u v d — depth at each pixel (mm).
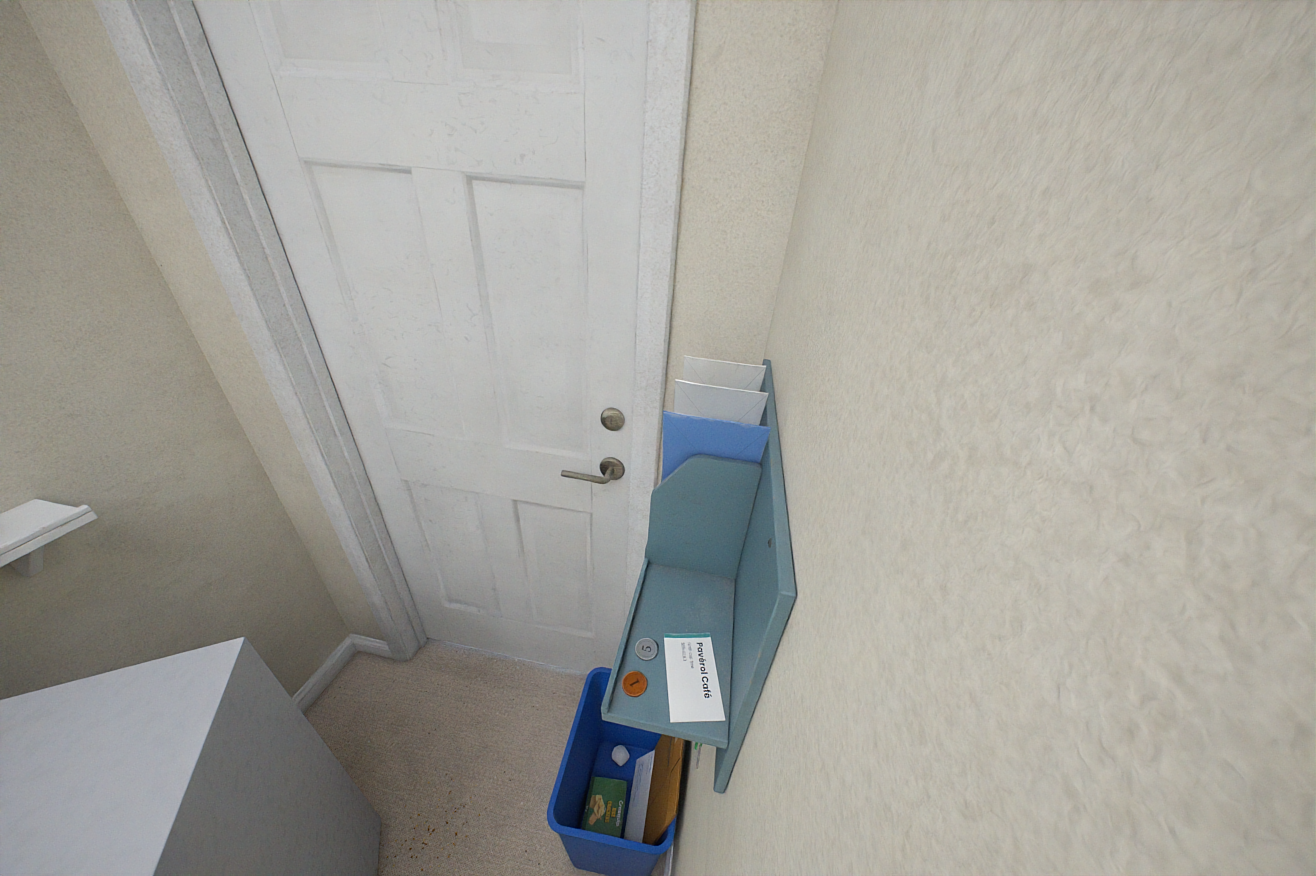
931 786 108
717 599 504
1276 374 54
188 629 1057
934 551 124
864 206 256
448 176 782
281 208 871
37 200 732
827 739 182
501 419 1052
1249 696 51
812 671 216
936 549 123
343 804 985
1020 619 88
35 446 772
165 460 960
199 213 801
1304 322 52
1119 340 76
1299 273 53
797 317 446
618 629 1405
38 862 494
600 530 1183
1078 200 90
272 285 913
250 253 862
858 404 211
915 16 217
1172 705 59
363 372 1049
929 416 139
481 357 967
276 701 796
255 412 1069
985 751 92
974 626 102
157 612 989
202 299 920
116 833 519
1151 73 78
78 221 780
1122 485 71
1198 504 60
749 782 323
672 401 843
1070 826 71
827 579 216
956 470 119
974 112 141
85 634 875
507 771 1319
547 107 701
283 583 1285
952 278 138
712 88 585
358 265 909
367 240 876
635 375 819
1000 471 101
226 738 650
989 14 141
